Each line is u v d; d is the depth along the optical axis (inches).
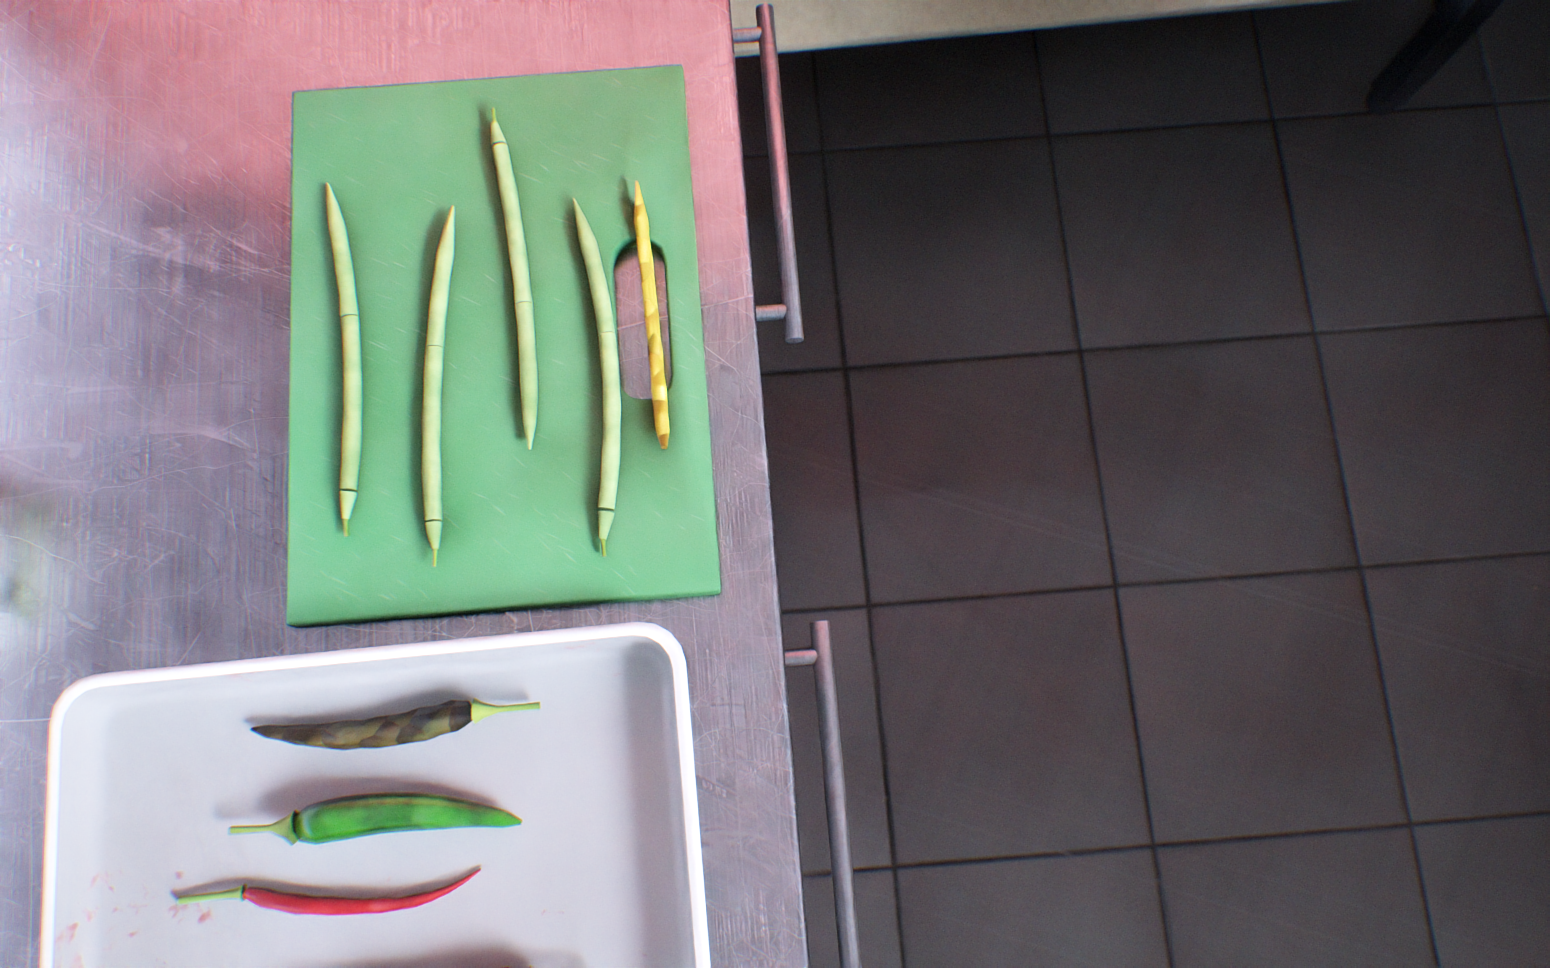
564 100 27.73
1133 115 65.68
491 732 24.80
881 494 60.78
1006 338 62.70
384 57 28.52
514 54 28.53
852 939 27.89
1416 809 57.21
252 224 27.53
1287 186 64.74
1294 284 63.39
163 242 27.43
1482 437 61.45
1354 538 60.30
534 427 25.68
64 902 23.32
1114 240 63.97
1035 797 57.35
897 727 58.11
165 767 24.64
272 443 26.33
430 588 25.11
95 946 23.81
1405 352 62.51
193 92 28.31
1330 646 59.00
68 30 28.69
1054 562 59.97
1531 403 61.87
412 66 28.46
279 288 27.17
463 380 26.17
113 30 28.69
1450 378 62.19
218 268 27.28
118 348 26.84
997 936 55.91
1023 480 60.94
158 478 26.15
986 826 57.04
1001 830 57.00
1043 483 60.90
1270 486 60.86
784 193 32.25
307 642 25.33
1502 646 59.00
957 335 62.74
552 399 26.07
